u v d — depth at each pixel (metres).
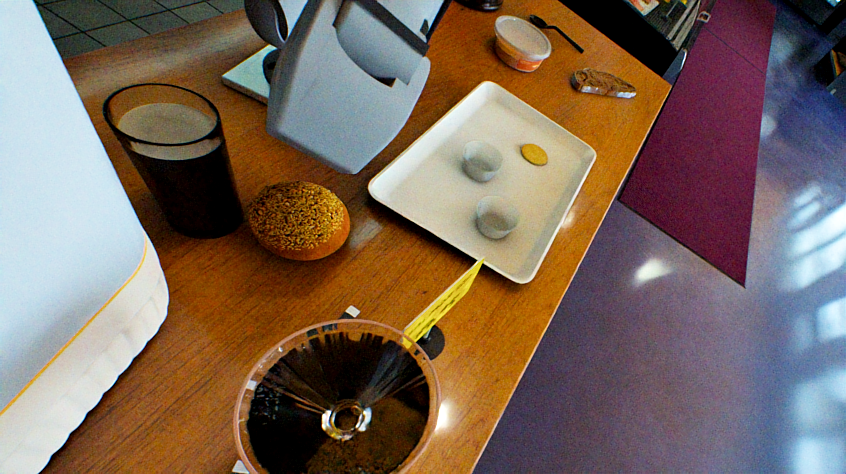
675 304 2.007
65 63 0.438
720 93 3.635
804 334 2.349
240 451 0.221
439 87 0.679
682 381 1.779
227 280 0.401
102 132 0.419
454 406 0.433
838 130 4.627
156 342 0.353
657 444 1.567
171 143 0.330
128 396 0.329
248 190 0.454
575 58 0.930
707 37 4.263
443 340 0.461
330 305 0.431
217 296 0.390
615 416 1.550
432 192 0.558
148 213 0.400
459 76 0.717
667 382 1.741
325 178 0.503
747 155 3.223
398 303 0.463
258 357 0.380
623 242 2.072
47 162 0.189
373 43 0.290
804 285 2.620
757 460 1.738
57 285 0.222
